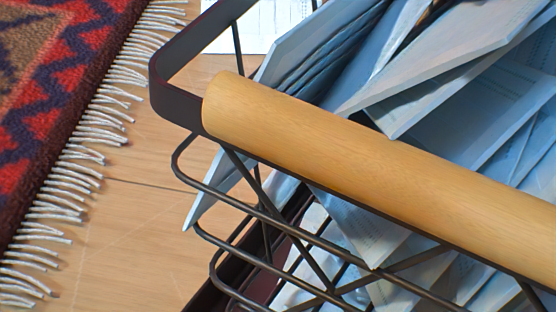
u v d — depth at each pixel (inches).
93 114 26.10
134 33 29.41
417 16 16.08
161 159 24.71
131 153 24.85
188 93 14.62
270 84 15.65
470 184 12.36
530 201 12.13
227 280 20.94
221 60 28.45
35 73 26.83
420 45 15.35
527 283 12.58
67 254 21.91
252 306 16.84
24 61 27.32
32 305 20.36
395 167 12.70
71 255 21.89
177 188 23.85
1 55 27.60
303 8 28.90
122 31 28.76
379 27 18.63
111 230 22.58
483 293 14.09
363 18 18.62
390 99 14.75
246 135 13.69
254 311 18.33
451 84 12.90
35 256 21.48
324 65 18.61
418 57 14.52
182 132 25.64
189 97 14.54
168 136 25.48
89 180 23.60
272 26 28.78
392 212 12.88
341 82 18.56
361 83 16.47
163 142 25.27
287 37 14.27
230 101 13.77
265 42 28.74
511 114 14.48
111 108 25.88
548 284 12.04
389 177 12.70
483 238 12.20
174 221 22.91
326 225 20.16
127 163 24.53
